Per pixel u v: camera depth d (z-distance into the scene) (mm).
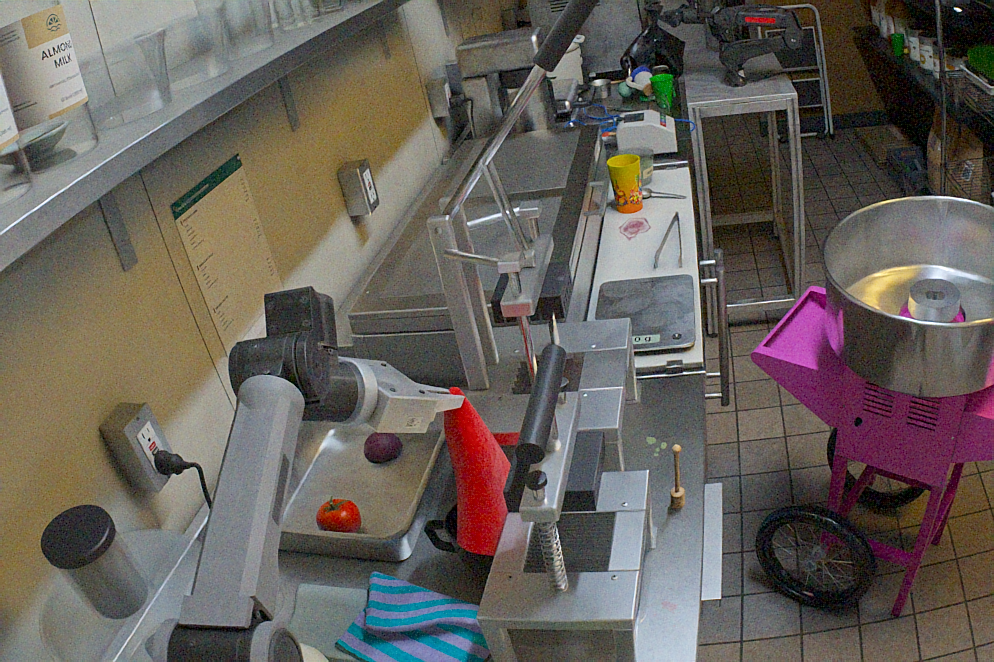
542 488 641
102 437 858
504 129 918
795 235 2512
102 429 851
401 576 939
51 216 513
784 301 2630
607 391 987
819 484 1928
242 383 584
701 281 1606
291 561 999
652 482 1000
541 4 2964
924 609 1370
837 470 1429
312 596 904
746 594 1657
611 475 856
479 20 2842
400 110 1981
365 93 1777
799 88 4227
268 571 448
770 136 3131
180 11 1110
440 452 1082
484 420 992
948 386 1071
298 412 579
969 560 1435
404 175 1964
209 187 1157
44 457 753
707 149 4539
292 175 1418
